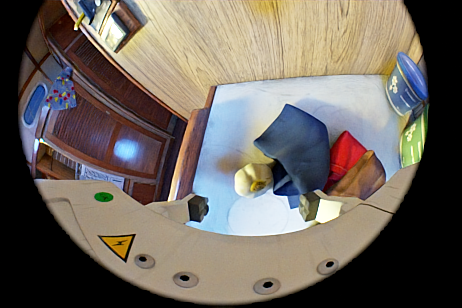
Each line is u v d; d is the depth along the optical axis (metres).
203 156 0.181
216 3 0.115
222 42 0.168
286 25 0.121
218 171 0.158
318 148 0.092
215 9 0.123
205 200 0.064
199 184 0.154
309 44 0.132
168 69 0.244
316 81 0.169
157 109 1.219
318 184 0.071
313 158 0.089
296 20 0.109
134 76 0.291
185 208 0.053
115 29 0.121
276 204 0.100
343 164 0.071
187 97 0.342
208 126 0.212
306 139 0.107
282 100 0.181
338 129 0.113
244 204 0.115
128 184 0.662
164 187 0.999
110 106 0.677
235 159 0.159
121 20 0.118
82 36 0.370
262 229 0.083
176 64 0.227
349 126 0.104
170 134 1.380
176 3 0.116
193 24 0.146
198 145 0.186
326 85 0.155
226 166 0.158
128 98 0.895
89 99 0.490
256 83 0.222
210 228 0.103
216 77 0.244
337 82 0.146
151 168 0.950
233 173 0.148
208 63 0.213
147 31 0.158
